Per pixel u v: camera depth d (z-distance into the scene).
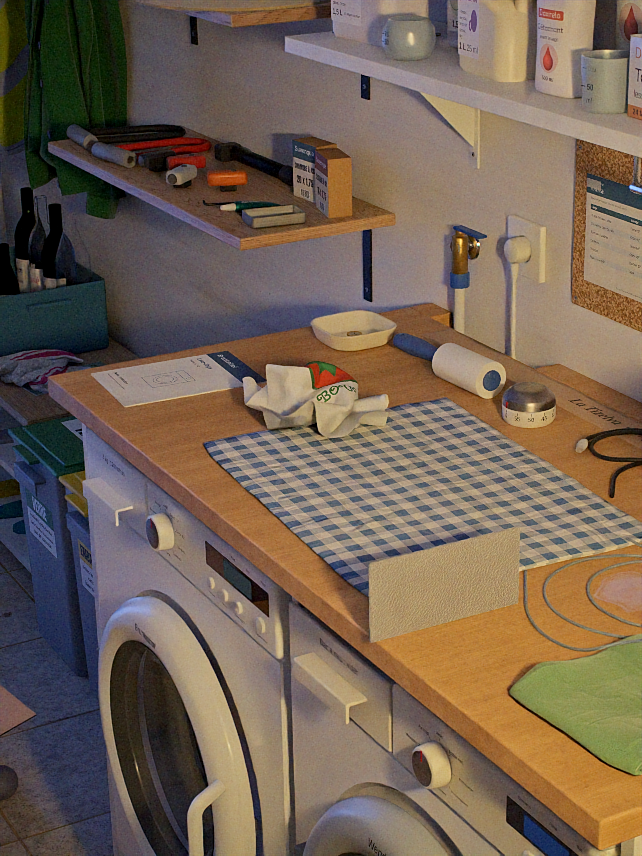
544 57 2.104
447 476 2.167
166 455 2.259
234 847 2.268
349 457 2.230
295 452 2.252
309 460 2.222
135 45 3.681
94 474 2.557
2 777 3.129
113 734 2.593
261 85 3.212
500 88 2.164
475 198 2.665
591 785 1.540
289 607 2.049
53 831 3.067
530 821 1.660
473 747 1.741
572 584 1.898
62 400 2.506
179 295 3.732
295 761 2.130
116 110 3.779
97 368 2.572
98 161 3.270
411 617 1.798
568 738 1.612
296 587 1.934
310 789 2.107
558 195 2.478
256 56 3.208
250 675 2.201
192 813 2.225
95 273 4.012
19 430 3.580
